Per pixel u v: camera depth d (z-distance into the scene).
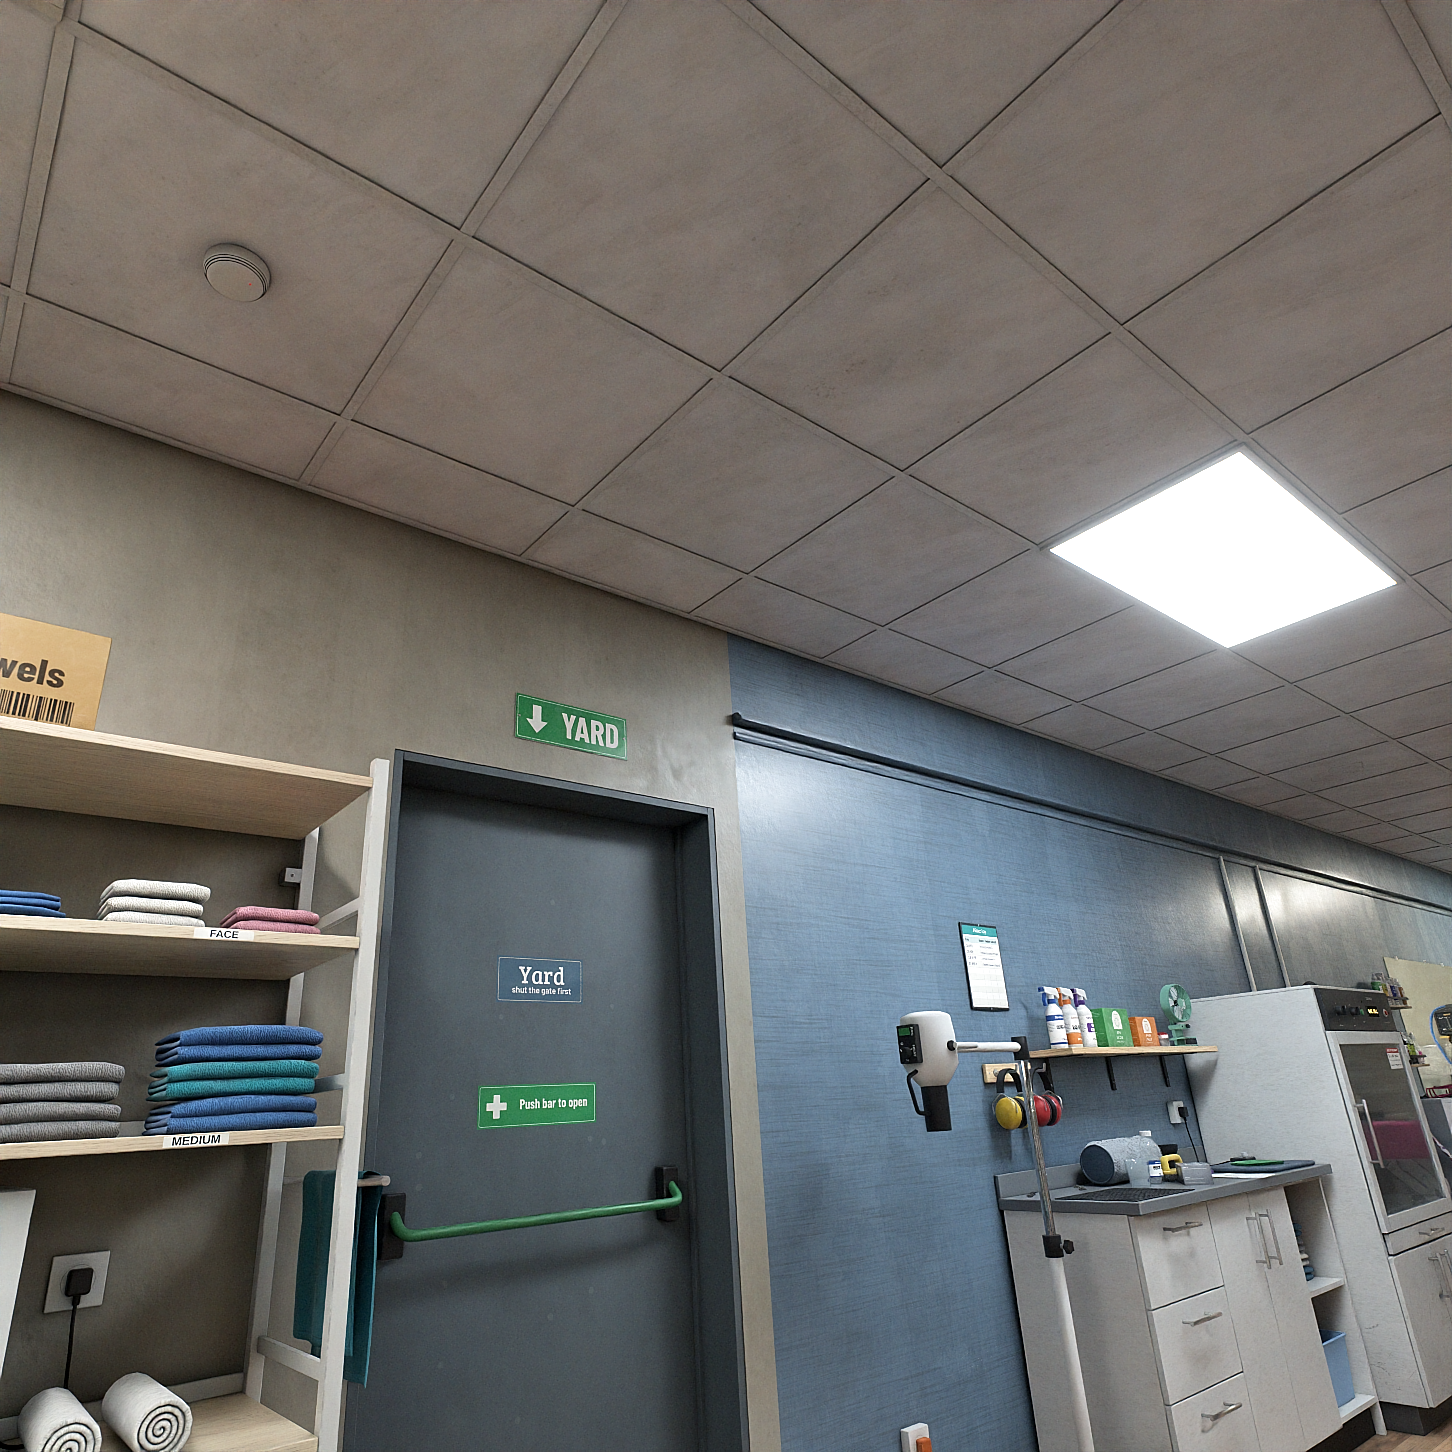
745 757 3.094
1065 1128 3.536
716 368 2.098
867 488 2.538
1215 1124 4.083
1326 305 2.028
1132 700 4.031
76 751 1.565
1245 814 5.594
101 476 2.097
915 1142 3.021
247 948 1.638
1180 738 4.506
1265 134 1.653
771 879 2.992
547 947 2.600
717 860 2.875
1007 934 3.698
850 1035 2.991
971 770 3.907
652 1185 2.570
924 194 1.719
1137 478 2.565
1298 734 4.549
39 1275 1.612
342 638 2.335
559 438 2.282
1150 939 4.399
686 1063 2.743
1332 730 4.523
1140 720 4.255
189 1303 1.728
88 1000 1.778
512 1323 2.227
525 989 2.518
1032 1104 2.875
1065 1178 3.412
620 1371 2.352
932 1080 2.607
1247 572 3.044
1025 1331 3.017
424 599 2.519
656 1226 2.539
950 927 3.487
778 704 3.280
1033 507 2.664
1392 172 1.738
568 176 1.652
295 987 1.973
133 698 1.993
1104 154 1.671
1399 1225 3.649
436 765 2.388
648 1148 2.598
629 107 1.546
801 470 2.450
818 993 2.962
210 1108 1.521
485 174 1.640
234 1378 1.713
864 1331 2.659
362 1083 1.625
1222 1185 3.155
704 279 1.872
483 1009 2.428
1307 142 1.672
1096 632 3.413
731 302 1.929
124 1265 1.687
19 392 2.038
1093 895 4.202
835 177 1.683
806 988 2.937
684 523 2.639
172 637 2.082
